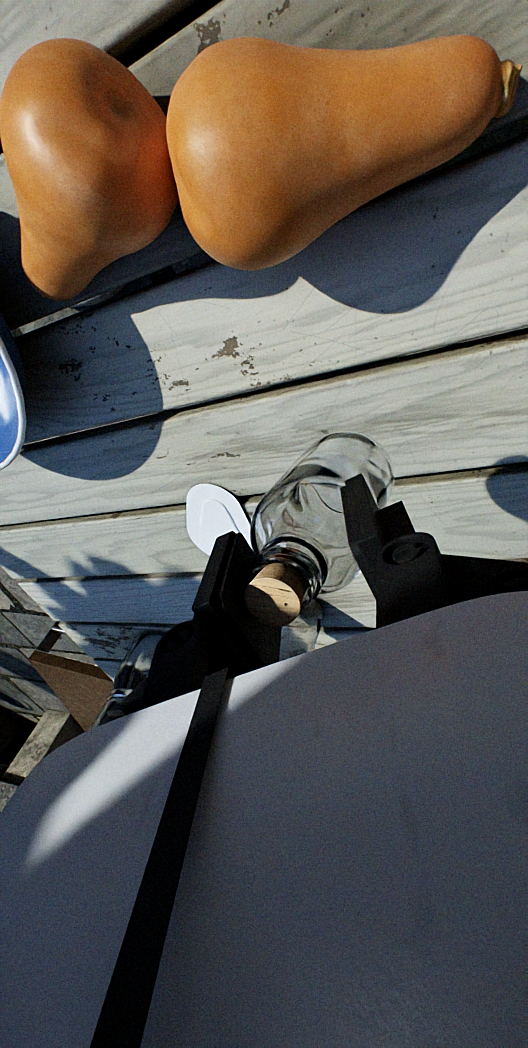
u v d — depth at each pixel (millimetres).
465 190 200
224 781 57
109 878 53
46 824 68
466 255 215
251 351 278
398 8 173
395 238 219
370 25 178
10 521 478
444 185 201
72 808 67
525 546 315
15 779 2957
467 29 172
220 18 188
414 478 313
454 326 237
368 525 108
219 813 53
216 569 128
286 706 64
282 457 324
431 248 217
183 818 52
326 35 182
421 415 274
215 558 135
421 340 246
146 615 526
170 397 317
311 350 267
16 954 51
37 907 55
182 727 72
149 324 285
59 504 434
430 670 58
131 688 499
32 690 3132
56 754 84
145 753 70
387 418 281
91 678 1454
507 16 167
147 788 63
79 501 422
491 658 55
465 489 299
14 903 58
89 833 61
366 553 105
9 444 324
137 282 1020
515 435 265
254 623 129
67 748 84
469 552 332
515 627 58
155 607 509
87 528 447
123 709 105
